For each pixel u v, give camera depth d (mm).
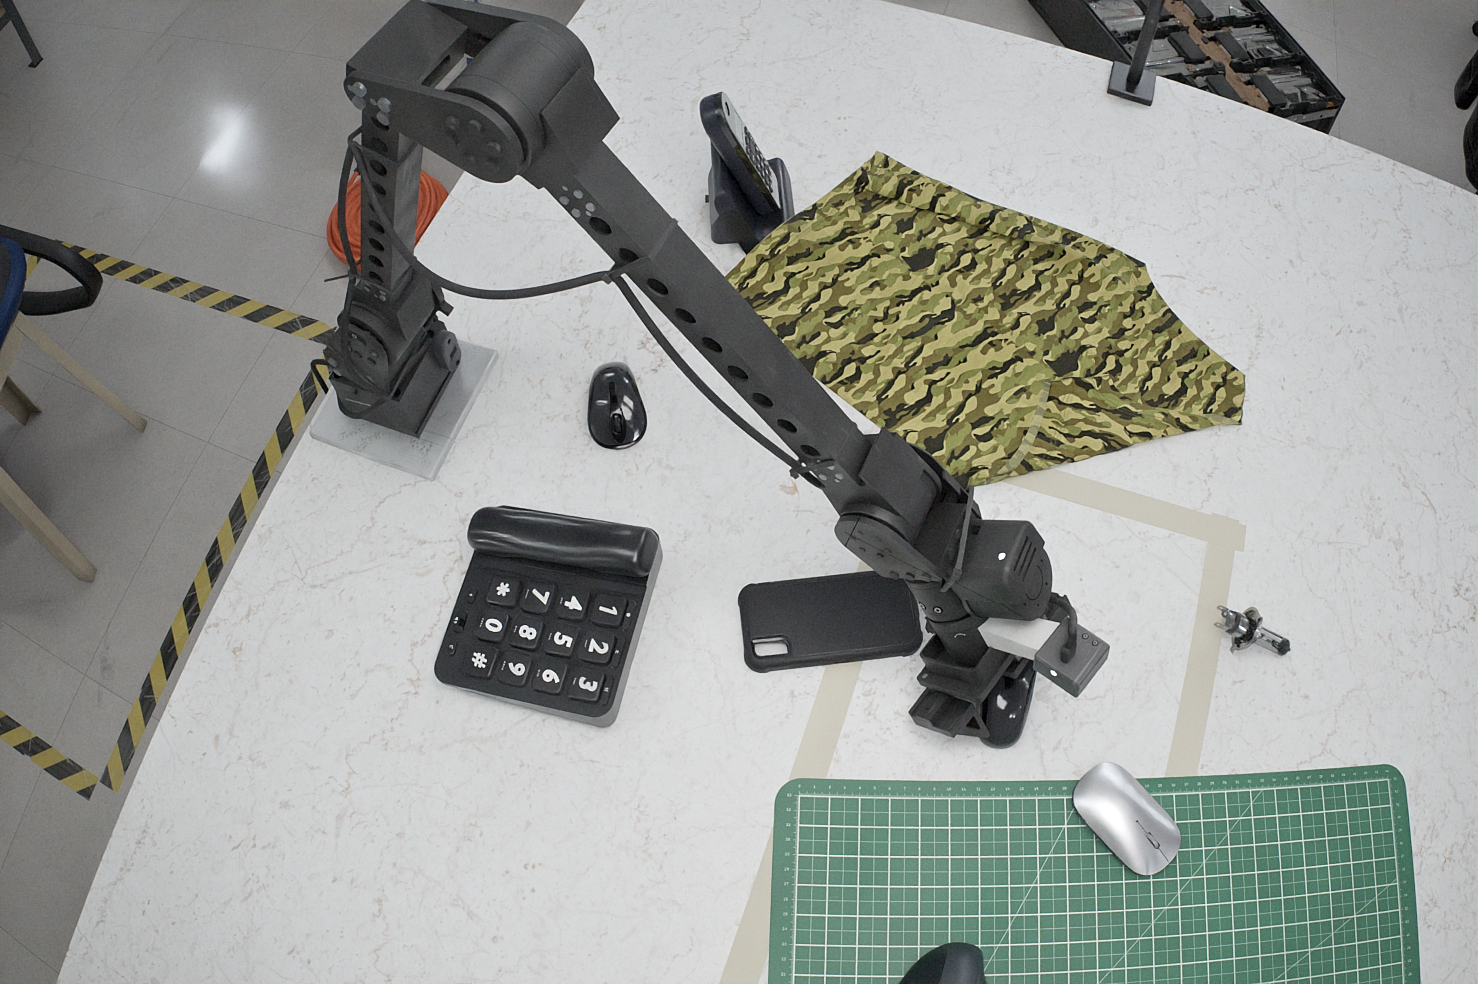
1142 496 1050
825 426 753
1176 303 1166
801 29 1367
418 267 687
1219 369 1123
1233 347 1140
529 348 1117
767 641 958
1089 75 1344
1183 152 1283
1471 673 959
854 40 1359
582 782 906
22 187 2299
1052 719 942
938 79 1326
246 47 2519
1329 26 2657
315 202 2241
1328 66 2565
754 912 857
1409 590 1004
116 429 1954
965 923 853
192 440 1946
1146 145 1285
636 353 1116
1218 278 1186
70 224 2228
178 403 1986
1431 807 894
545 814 891
